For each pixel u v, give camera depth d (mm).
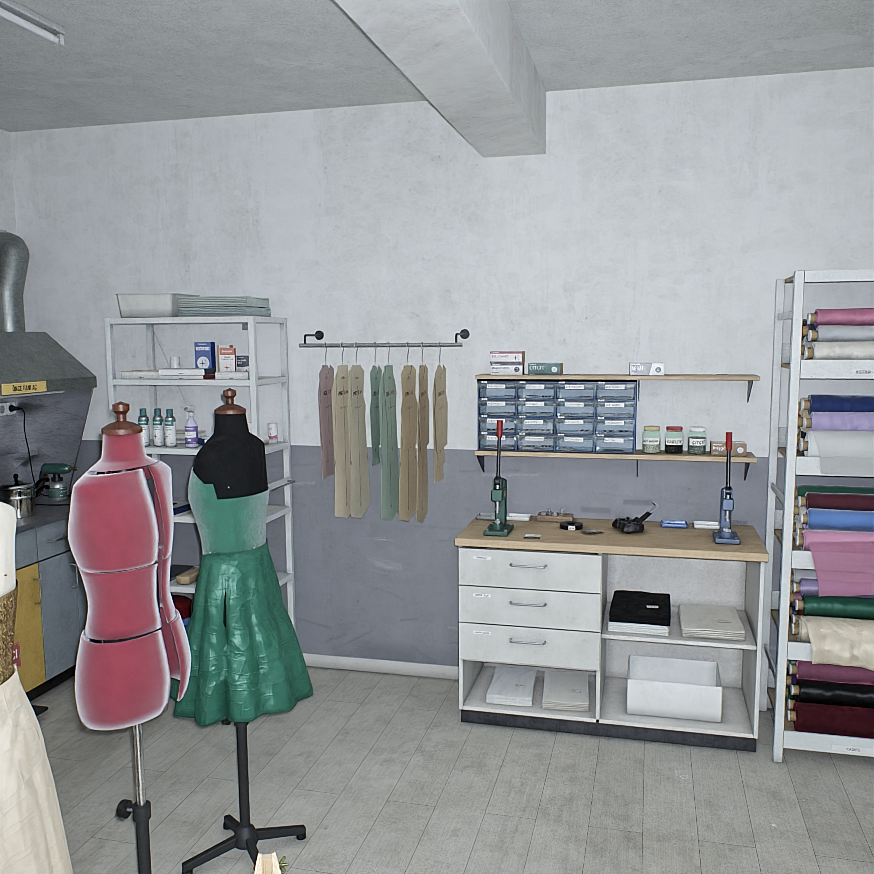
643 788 3340
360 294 4293
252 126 4321
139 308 4206
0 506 1708
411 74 2772
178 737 3796
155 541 2160
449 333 4208
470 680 4032
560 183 3994
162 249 4524
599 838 3009
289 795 3307
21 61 3480
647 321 3976
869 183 3684
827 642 3434
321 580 4538
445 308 4197
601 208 3963
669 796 3281
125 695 2095
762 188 3788
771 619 4006
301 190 4301
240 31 3158
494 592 3754
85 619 4474
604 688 4053
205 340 4529
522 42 3230
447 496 4313
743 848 2945
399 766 3525
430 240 4174
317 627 4577
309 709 4074
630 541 3668
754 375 3779
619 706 3855
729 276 3866
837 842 2976
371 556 4452
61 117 4357
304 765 3539
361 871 2832
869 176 3681
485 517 4116
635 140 3891
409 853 2929
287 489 4475
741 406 3922
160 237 4519
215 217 4430
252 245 4400
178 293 4217
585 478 4134
